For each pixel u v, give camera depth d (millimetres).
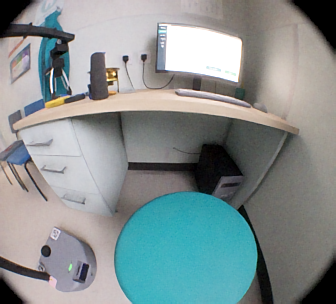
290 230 249
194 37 391
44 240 400
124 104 246
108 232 598
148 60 573
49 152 342
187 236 202
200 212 251
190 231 211
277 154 388
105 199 557
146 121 785
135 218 236
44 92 465
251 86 560
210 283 114
